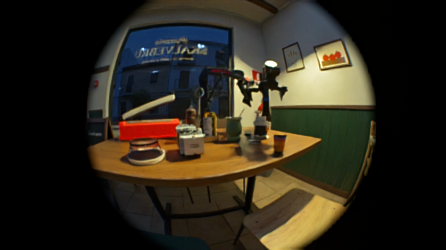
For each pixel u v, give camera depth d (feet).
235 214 2.361
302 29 2.837
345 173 1.715
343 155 1.990
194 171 0.770
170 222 1.567
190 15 3.628
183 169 0.777
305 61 3.364
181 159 0.972
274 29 4.461
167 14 3.047
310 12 1.964
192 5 3.350
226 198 3.198
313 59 2.949
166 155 1.014
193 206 2.582
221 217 2.219
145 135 1.475
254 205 2.735
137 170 0.565
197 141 1.035
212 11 4.075
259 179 4.433
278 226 0.772
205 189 3.690
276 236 0.611
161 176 0.602
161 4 2.465
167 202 2.436
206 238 1.347
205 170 0.805
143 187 2.719
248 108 5.288
